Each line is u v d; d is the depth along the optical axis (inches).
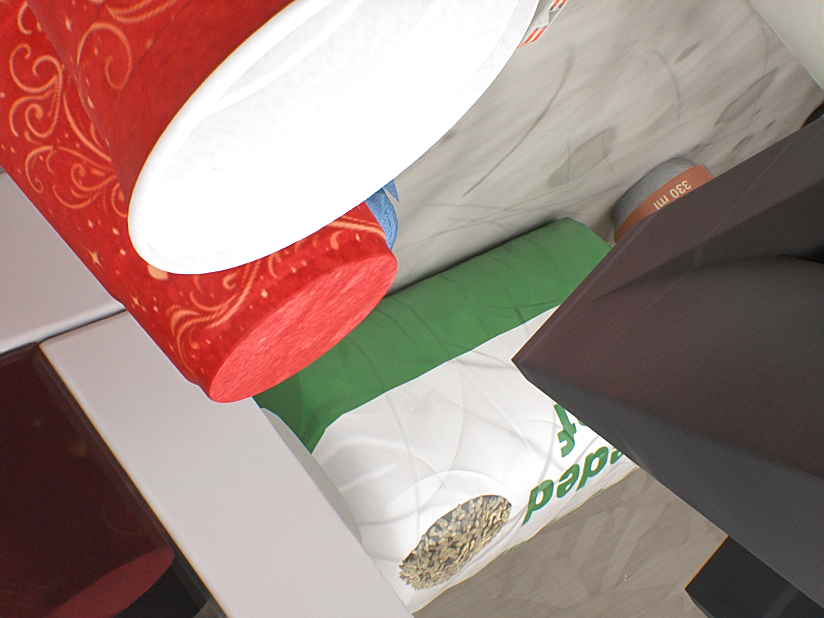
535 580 38.52
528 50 25.12
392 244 24.20
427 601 29.62
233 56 9.09
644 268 3.11
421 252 30.25
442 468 28.29
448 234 30.40
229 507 15.43
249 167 11.79
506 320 30.97
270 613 14.94
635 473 42.34
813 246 2.69
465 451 28.78
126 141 9.83
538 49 25.36
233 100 11.94
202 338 13.11
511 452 29.34
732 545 3.78
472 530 28.77
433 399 29.06
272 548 15.39
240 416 16.14
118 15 9.73
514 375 30.16
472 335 30.36
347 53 11.98
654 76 30.45
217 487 15.50
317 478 28.21
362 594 15.57
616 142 32.50
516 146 28.66
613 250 3.41
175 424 15.70
